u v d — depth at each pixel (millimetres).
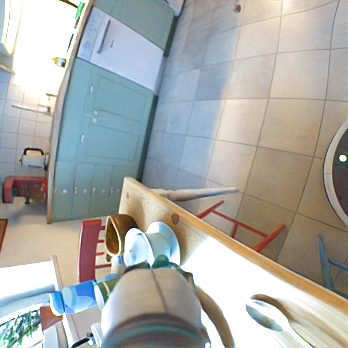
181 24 1452
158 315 65
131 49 1229
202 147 1169
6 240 778
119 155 1441
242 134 951
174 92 1444
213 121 1113
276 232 659
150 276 101
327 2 590
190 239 269
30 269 705
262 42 865
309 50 673
